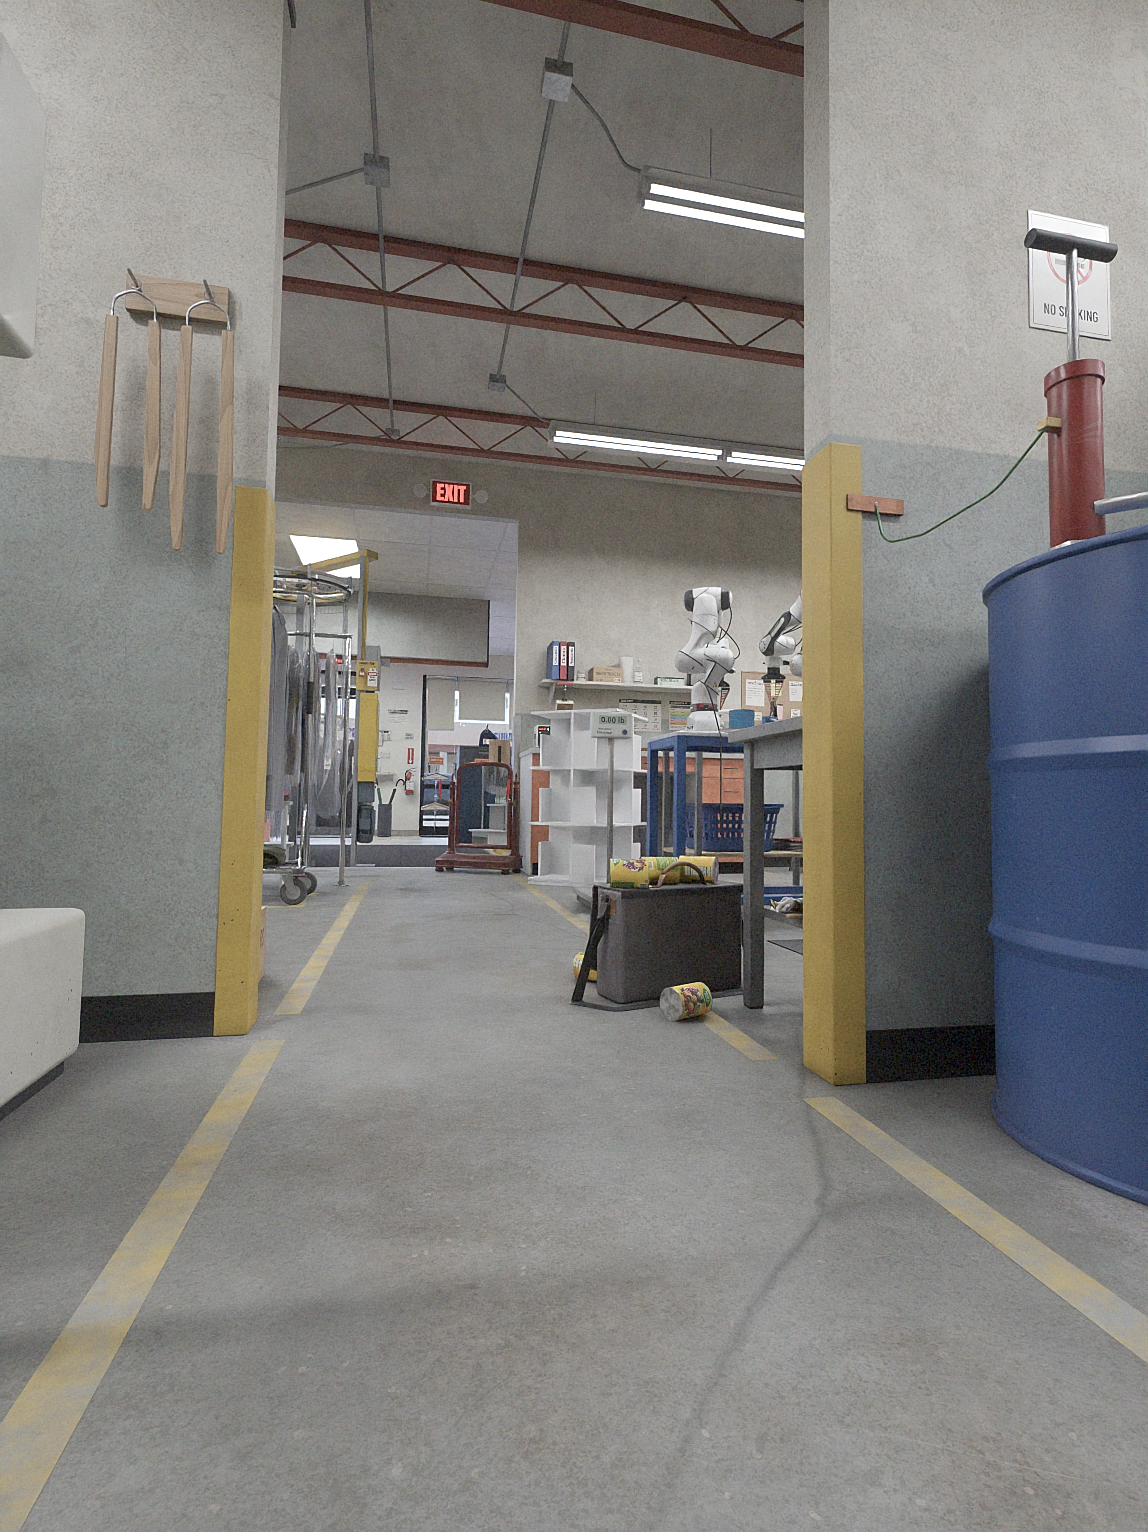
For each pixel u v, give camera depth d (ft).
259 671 5.532
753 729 6.090
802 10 8.544
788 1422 2.066
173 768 5.392
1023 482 5.096
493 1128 3.899
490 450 17.274
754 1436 2.019
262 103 5.770
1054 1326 2.467
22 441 5.298
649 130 10.074
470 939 9.291
